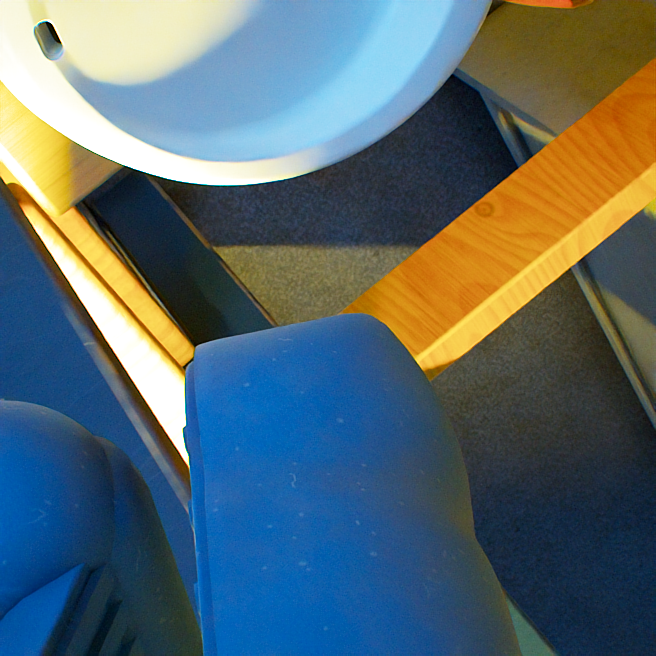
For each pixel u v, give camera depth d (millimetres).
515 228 949
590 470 1681
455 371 1491
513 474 1620
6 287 463
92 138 212
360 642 91
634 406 1659
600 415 1638
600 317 1445
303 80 225
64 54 204
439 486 110
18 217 494
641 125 956
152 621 113
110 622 108
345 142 223
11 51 201
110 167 345
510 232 949
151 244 1103
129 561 108
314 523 98
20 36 199
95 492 104
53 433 104
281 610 92
